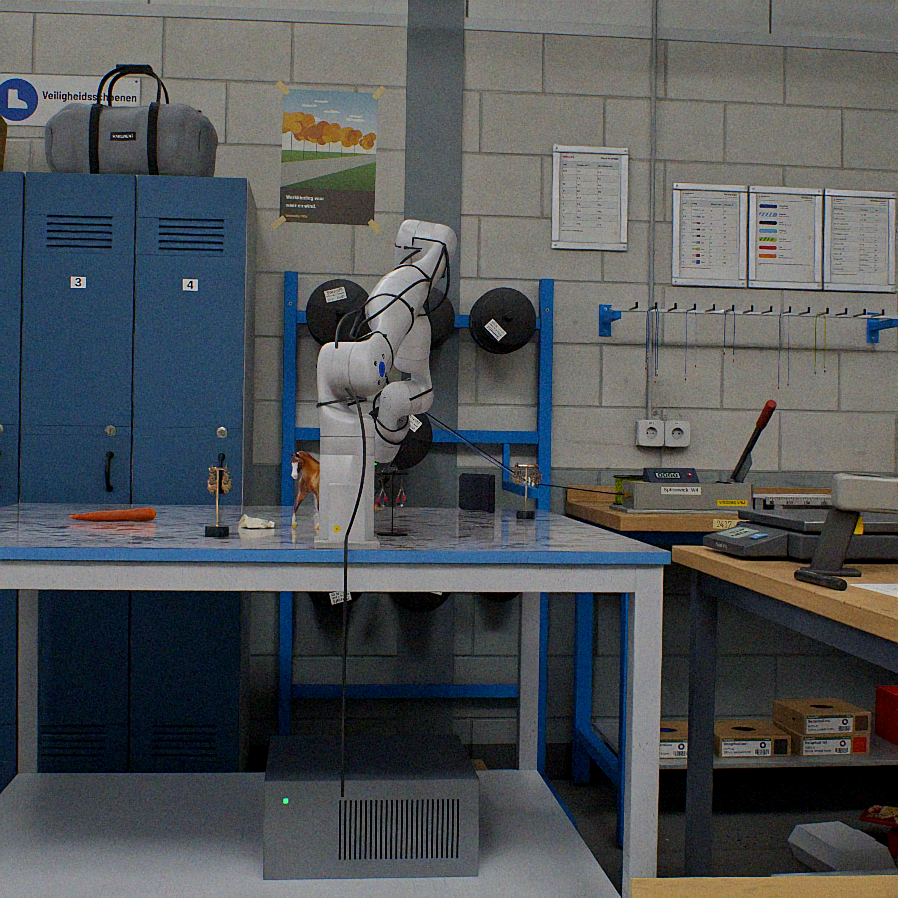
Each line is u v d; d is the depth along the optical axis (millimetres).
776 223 4182
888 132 4222
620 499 3855
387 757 2675
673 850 3429
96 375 3471
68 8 3957
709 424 4171
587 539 2395
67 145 3614
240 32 4014
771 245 4181
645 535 3429
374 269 4061
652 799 2169
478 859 2623
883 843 3499
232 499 3510
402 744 2790
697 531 3382
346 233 4052
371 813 2495
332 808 2487
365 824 2494
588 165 4120
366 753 2705
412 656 4077
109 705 3482
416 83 4063
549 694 4126
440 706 4087
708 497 3521
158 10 3984
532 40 4104
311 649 4051
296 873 2481
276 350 4033
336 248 4049
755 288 4182
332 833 2488
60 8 3955
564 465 4126
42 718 3465
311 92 4036
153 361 3486
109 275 3473
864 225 4212
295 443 4042
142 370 3483
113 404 3477
